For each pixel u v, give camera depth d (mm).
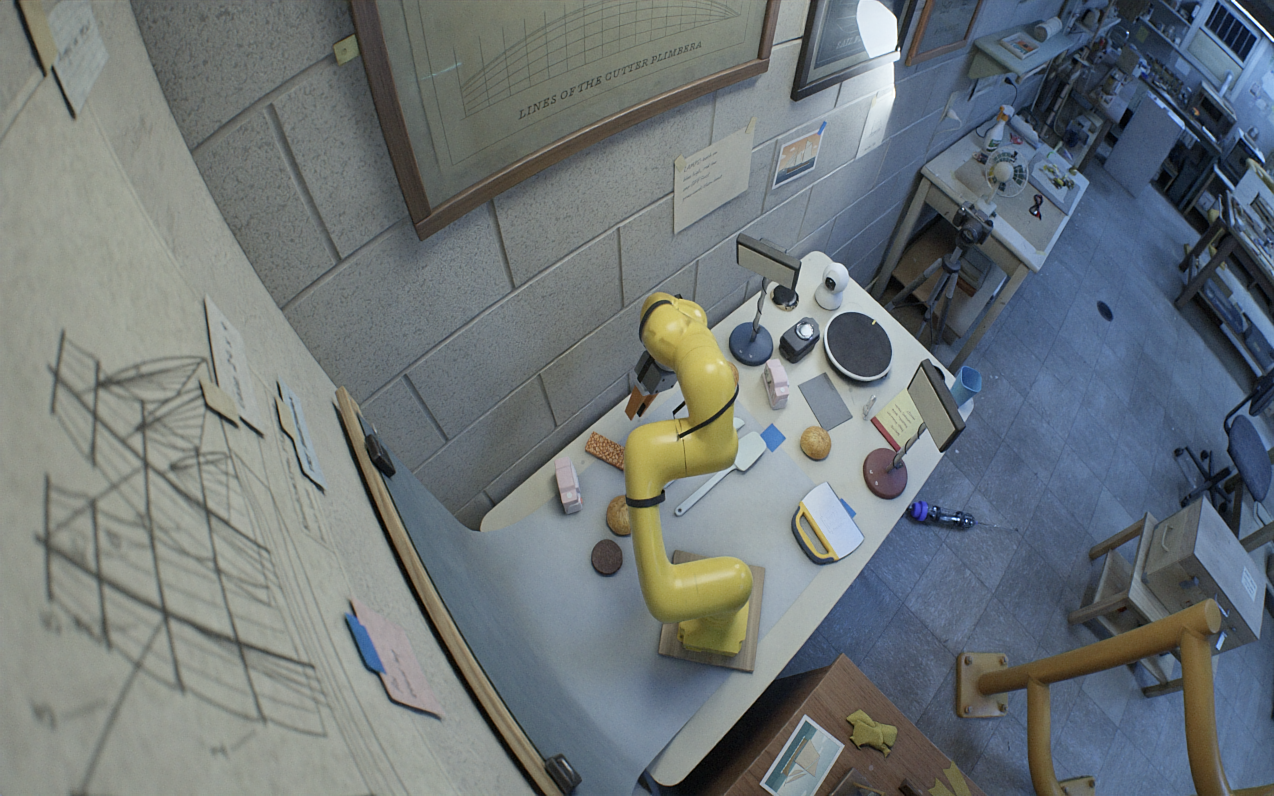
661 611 700
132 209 125
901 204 2026
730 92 809
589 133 618
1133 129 3626
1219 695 1673
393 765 180
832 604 1022
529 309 762
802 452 1189
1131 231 3557
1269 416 2833
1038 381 2463
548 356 876
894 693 1609
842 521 1112
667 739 807
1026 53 1539
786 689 1182
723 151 901
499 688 393
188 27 173
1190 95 3850
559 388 965
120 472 80
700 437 716
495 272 658
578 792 370
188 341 171
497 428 873
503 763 329
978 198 1846
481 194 541
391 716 214
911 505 1994
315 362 468
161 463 112
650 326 797
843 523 1110
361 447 445
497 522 975
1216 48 3373
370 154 405
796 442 1200
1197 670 752
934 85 1478
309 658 168
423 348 621
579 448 1095
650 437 709
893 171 1693
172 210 182
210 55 205
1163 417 2542
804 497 1133
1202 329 3145
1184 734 1569
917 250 2442
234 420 199
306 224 380
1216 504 2147
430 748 232
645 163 767
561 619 867
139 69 136
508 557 882
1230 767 1460
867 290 2438
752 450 1154
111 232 101
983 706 1585
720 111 823
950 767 828
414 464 732
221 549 137
